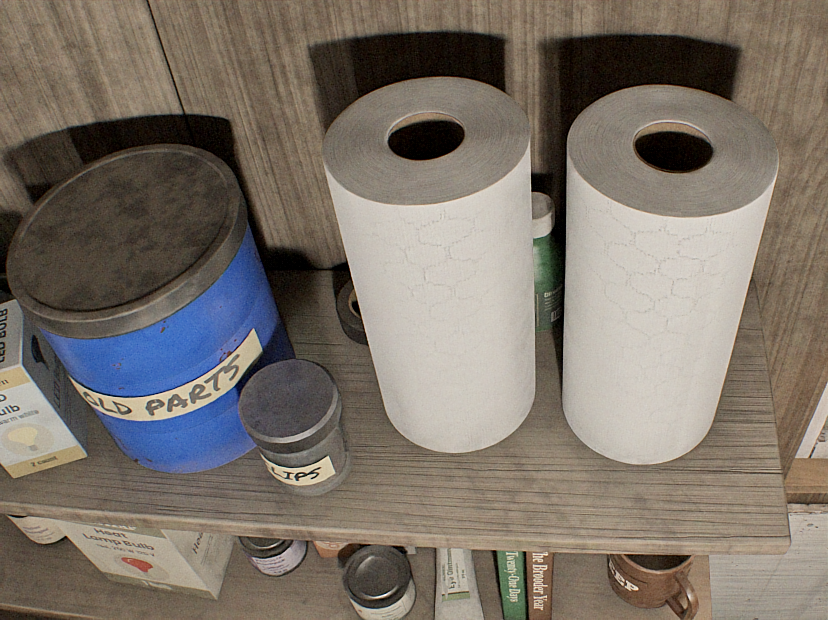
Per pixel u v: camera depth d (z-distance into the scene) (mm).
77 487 593
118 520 586
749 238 443
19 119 593
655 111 463
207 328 513
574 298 510
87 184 536
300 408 535
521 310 528
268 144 614
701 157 463
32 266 491
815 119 570
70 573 871
